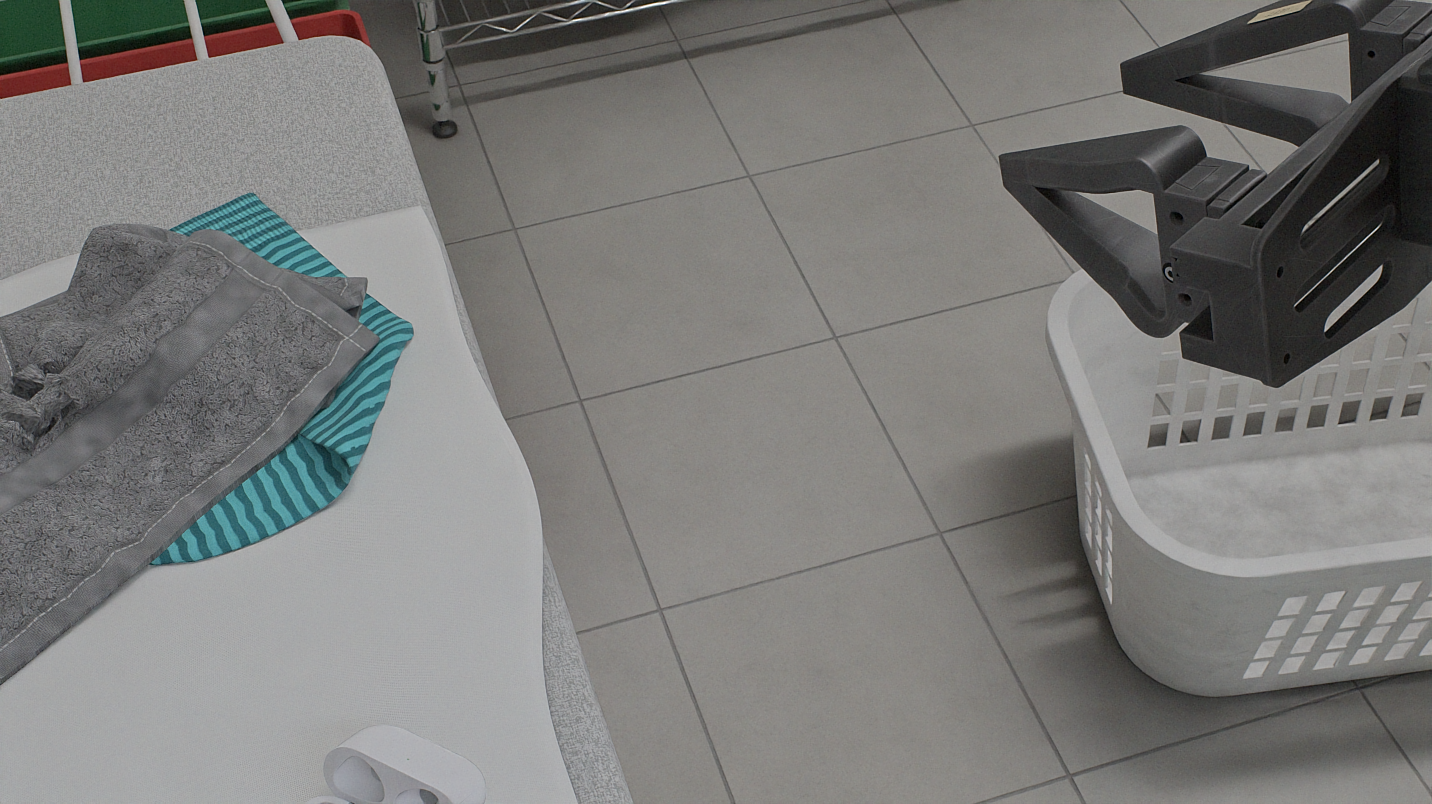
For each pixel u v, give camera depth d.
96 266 0.776
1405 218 0.450
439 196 2.211
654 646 1.750
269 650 0.683
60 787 0.644
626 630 1.764
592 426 1.948
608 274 2.111
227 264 0.772
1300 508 1.849
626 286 2.097
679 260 2.126
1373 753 1.657
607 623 1.770
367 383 0.761
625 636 1.759
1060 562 1.812
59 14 1.997
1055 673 1.722
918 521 1.851
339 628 0.690
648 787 1.644
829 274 2.105
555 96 2.343
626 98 2.337
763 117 2.306
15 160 0.885
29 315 0.784
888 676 1.722
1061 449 1.914
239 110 0.910
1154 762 1.654
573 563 1.821
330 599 0.699
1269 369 0.426
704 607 1.781
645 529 1.850
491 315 2.067
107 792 0.642
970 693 1.708
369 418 0.749
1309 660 1.654
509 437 0.754
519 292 2.093
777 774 1.651
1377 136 0.431
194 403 0.746
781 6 2.470
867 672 1.726
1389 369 1.986
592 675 1.729
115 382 0.731
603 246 2.144
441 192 2.216
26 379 0.735
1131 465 1.870
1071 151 0.483
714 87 2.350
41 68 1.634
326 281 0.807
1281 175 0.441
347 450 0.733
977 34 2.419
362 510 0.729
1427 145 0.434
